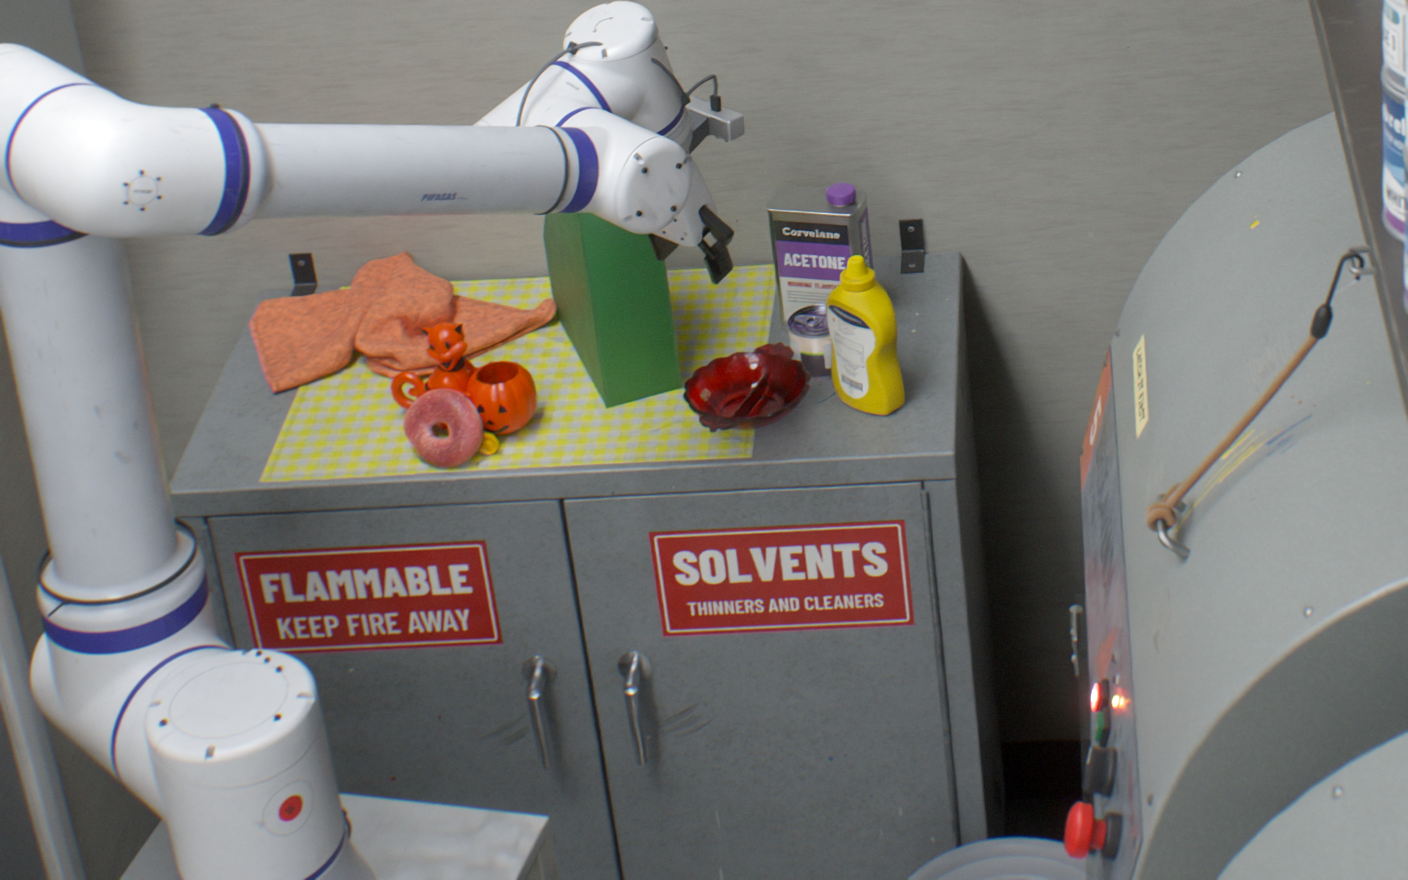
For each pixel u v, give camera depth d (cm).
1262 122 348.6
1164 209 354.4
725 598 326.1
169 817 256.8
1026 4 342.9
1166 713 202.9
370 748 337.5
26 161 238.1
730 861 343.0
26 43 311.3
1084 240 356.7
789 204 336.8
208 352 368.7
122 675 263.7
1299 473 206.2
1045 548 377.3
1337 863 170.7
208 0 346.7
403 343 343.3
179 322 366.9
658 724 334.4
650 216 276.9
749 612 326.8
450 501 321.5
